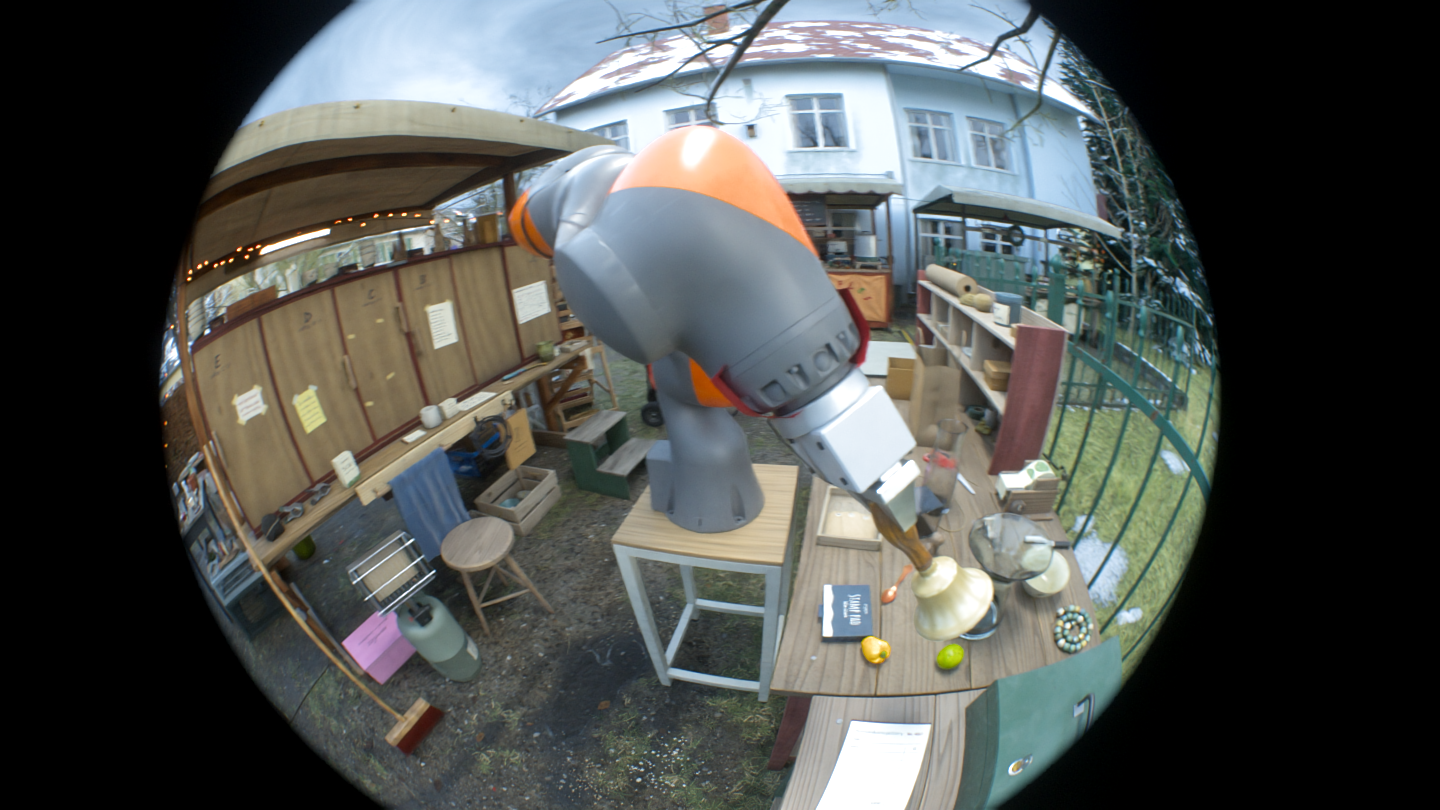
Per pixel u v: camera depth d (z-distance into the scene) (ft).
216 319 1.938
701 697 3.674
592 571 5.848
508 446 5.890
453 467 8.852
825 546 2.355
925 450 3.195
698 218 0.663
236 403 2.229
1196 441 3.888
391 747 2.165
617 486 7.574
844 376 0.795
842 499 2.755
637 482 8.181
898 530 0.842
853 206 22.144
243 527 2.380
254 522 2.305
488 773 2.356
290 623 3.461
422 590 5.206
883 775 0.765
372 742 2.070
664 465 2.992
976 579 0.855
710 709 3.500
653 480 3.072
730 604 4.575
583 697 3.682
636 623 4.844
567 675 3.993
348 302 3.865
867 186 13.899
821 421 0.779
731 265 0.688
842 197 19.976
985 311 3.286
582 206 1.052
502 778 2.338
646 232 0.677
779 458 8.520
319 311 3.420
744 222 0.681
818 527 2.535
